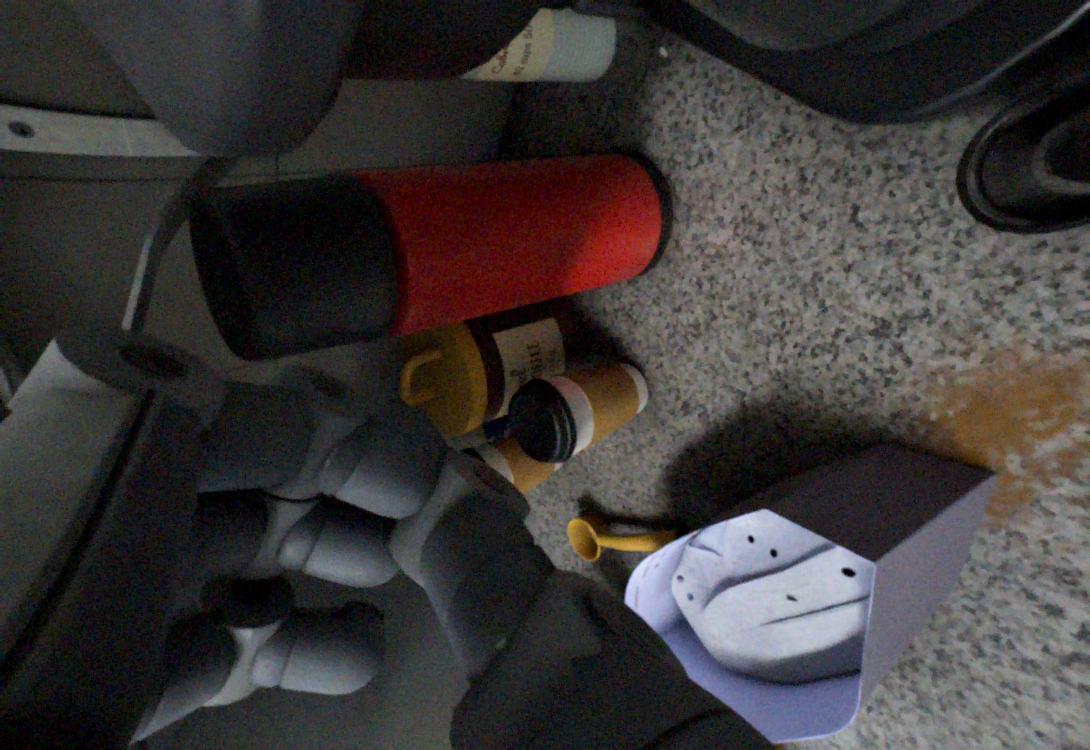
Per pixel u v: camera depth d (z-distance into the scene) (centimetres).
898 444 35.0
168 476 5.7
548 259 36.2
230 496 9.4
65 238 40.3
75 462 5.4
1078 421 29.2
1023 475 31.1
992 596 33.8
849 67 28.5
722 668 44.4
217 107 9.7
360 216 29.2
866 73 28.0
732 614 40.8
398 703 69.7
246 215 26.7
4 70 34.0
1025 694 34.4
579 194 37.4
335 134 45.4
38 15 33.2
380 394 72.7
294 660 10.2
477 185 33.7
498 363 47.2
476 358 45.7
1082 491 29.9
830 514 31.2
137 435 5.8
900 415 34.5
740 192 38.5
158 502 5.4
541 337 49.9
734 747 5.2
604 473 56.2
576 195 37.3
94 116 36.2
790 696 39.5
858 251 34.0
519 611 7.9
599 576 61.0
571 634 6.9
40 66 34.3
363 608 11.3
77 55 34.6
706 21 33.2
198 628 9.5
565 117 48.5
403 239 30.1
